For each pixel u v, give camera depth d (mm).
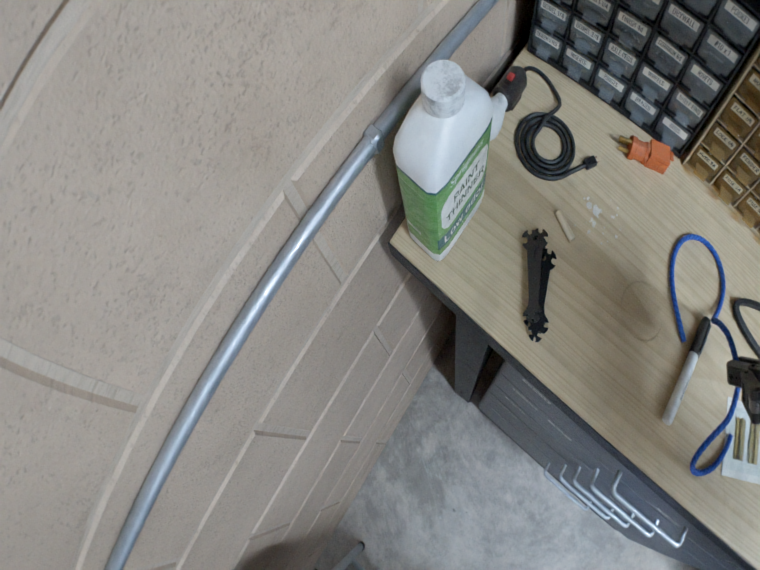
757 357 432
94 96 126
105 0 110
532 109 545
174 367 260
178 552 356
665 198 504
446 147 319
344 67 298
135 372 219
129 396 224
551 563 1251
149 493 255
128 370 212
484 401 1079
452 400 1437
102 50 120
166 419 270
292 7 221
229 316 304
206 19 170
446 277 463
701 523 372
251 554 596
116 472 227
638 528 639
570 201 498
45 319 134
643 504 633
